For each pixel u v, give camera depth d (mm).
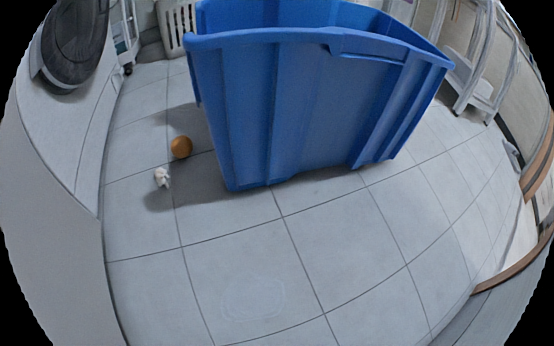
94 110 402
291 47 196
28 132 107
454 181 499
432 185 484
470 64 635
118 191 412
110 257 327
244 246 382
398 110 339
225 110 260
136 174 441
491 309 146
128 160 460
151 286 316
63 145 243
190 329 283
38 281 60
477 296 259
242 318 309
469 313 225
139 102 582
